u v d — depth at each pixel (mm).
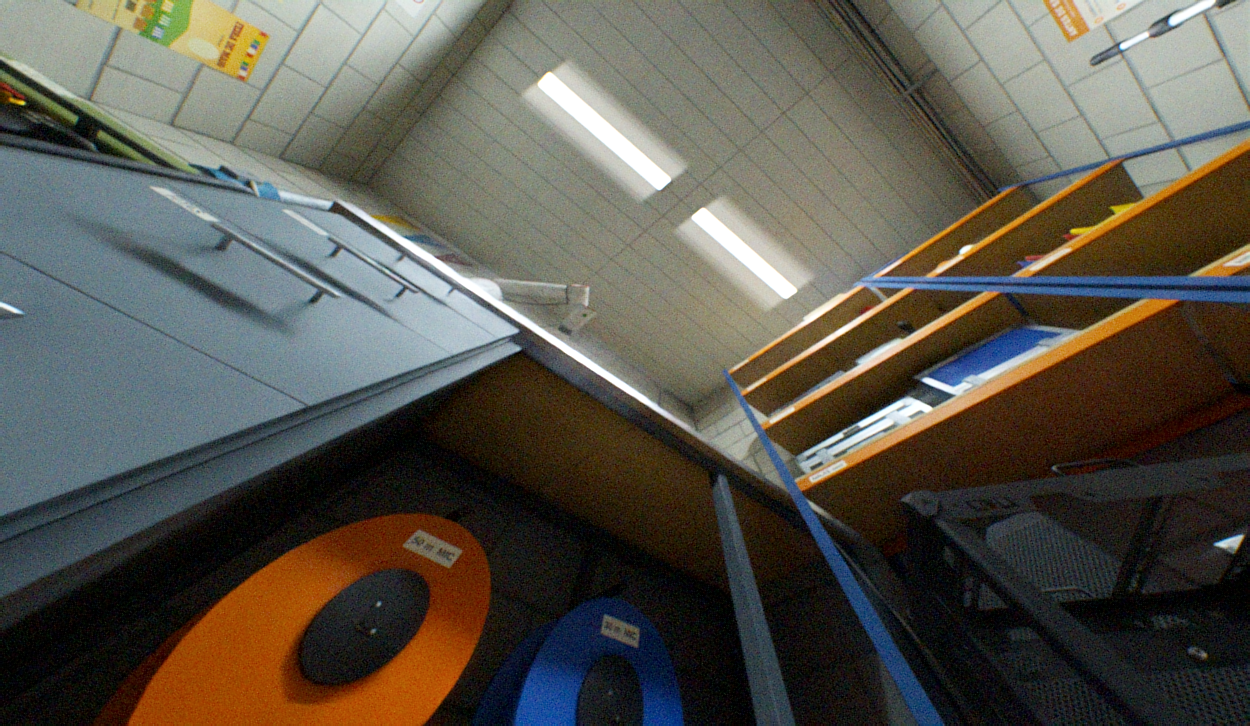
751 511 978
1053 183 1818
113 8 1053
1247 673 349
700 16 1878
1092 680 115
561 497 963
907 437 776
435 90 2003
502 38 1926
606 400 777
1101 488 185
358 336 411
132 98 1238
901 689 450
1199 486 175
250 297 357
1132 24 1167
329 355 361
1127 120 1392
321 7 1368
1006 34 1418
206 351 285
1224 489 668
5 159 308
